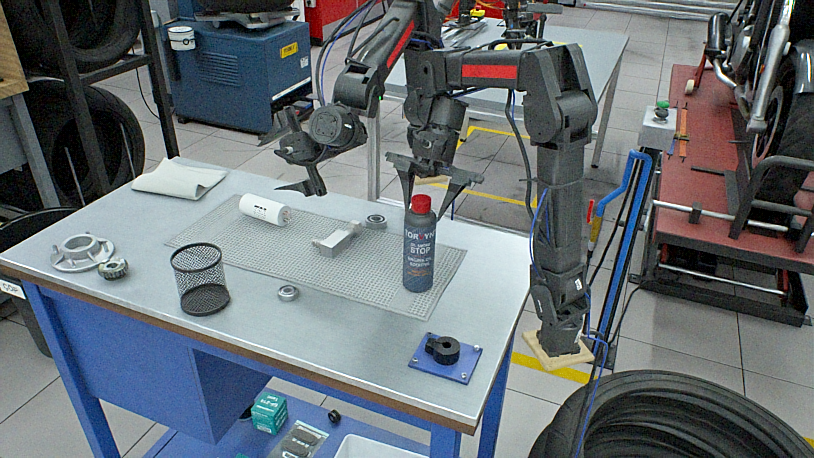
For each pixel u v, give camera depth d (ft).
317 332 3.147
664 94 15.800
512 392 6.712
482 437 4.868
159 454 5.234
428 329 3.194
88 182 9.793
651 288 8.371
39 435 6.020
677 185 7.637
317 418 5.626
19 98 6.729
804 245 6.300
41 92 8.252
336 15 18.923
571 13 24.166
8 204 8.852
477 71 2.814
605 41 10.052
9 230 6.683
